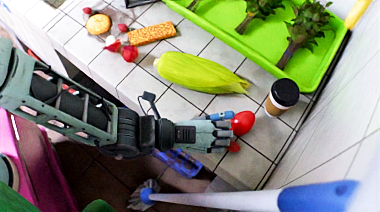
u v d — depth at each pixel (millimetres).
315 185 228
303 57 823
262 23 860
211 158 702
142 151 613
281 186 504
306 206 225
